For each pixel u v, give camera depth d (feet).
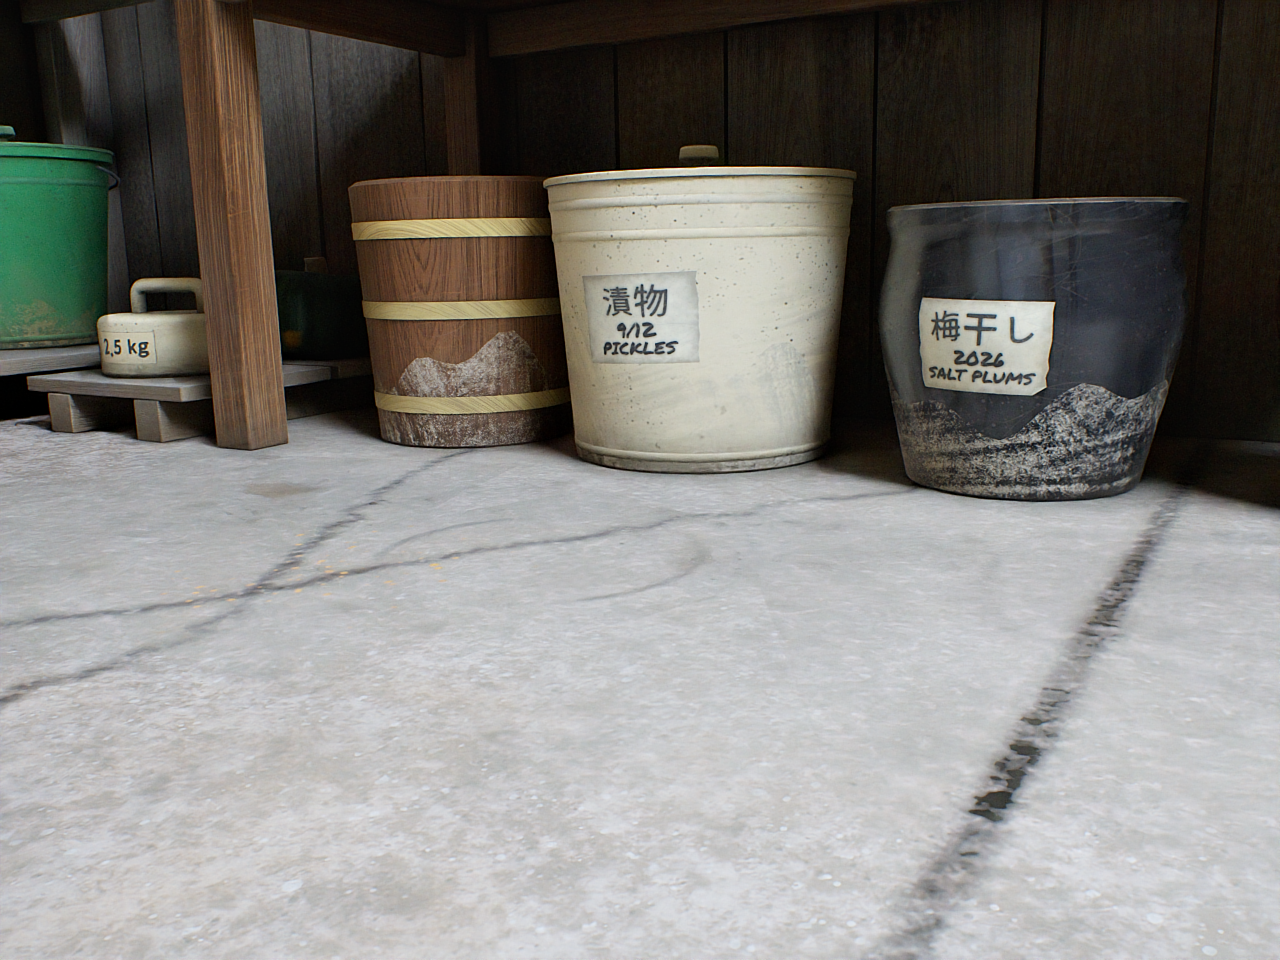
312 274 4.585
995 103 3.647
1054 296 2.517
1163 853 1.146
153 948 1.024
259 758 1.408
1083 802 1.253
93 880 1.139
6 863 1.175
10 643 1.849
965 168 3.731
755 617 1.903
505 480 3.082
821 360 3.181
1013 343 2.558
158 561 2.332
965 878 1.109
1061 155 3.577
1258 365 3.398
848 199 3.159
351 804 1.285
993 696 1.547
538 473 3.170
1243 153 3.318
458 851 1.179
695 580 2.117
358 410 4.545
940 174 3.775
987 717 1.480
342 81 5.035
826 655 1.716
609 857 1.161
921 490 2.846
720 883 1.109
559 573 2.187
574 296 3.177
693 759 1.376
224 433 3.684
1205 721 1.453
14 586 2.174
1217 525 2.438
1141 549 2.263
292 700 1.590
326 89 5.091
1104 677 1.606
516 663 1.714
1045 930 1.022
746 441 3.091
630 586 2.093
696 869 1.135
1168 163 3.432
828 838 1.189
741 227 2.929
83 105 5.712
